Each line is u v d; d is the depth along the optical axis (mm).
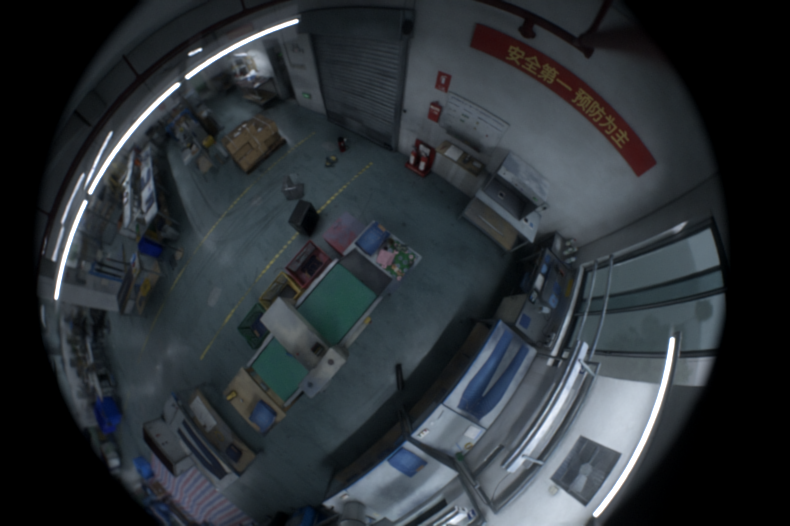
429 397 2153
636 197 937
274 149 3652
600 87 630
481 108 1822
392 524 900
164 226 2666
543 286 2022
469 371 1747
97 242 2746
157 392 1851
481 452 1293
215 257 2892
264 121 3134
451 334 2606
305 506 1460
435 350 2538
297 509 1368
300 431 2076
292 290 2672
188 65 3118
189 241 2983
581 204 1686
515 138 1834
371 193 3287
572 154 1385
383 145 3600
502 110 1663
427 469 1278
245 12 797
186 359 2251
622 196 1105
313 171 3442
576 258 1926
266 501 1377
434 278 2858
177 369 2149
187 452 1041
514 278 2863
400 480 1247
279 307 1717
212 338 2444
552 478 479
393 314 2695
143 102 2473
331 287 2057
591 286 1534
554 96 1083
